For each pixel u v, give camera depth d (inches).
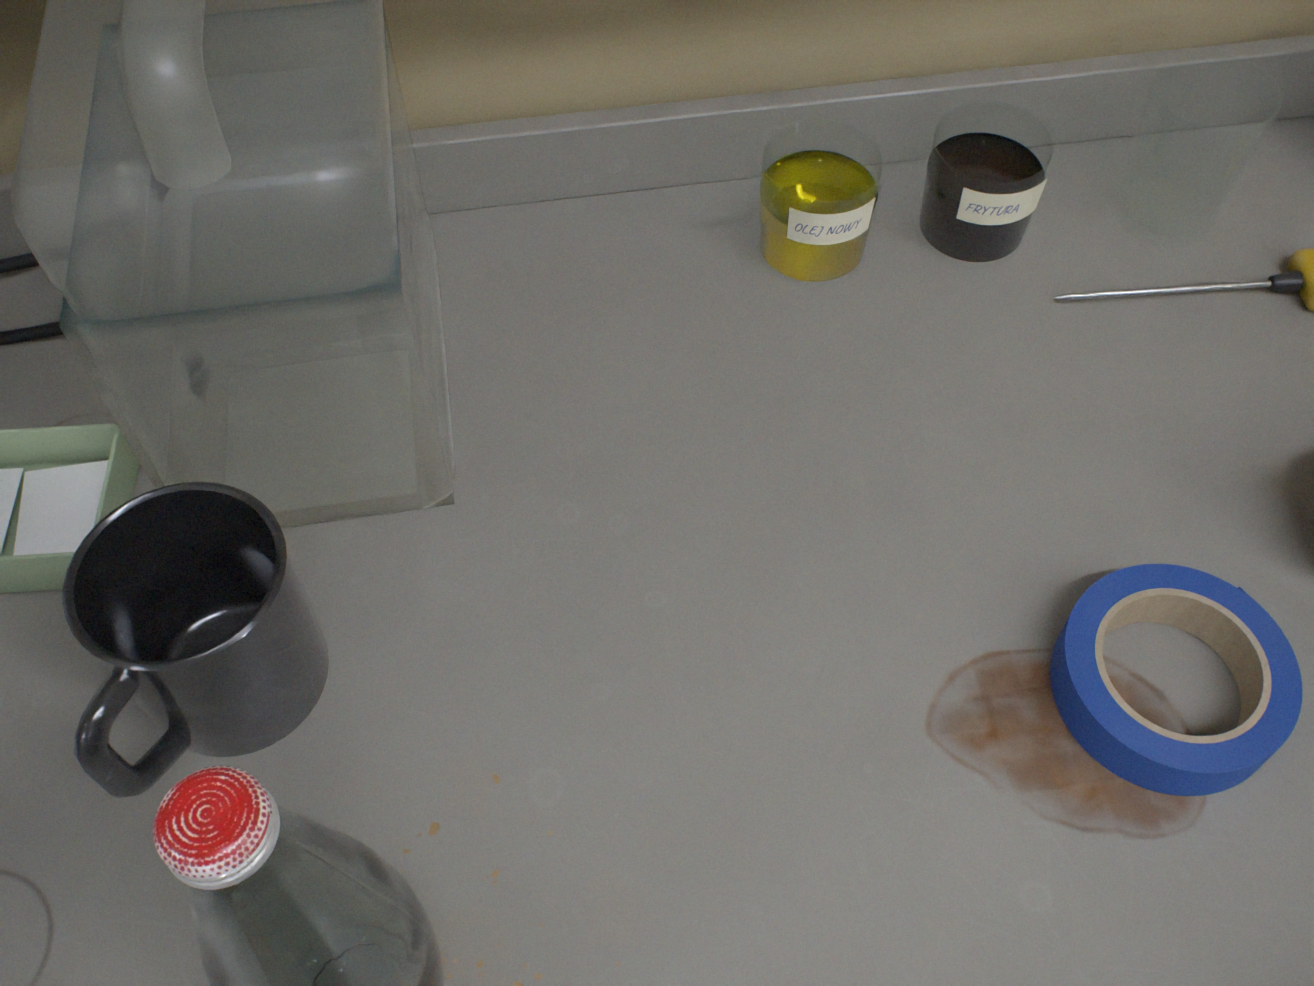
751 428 24.53
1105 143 29.12
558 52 26.22
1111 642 21.83
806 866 19.67
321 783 20.51
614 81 27.02
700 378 25.25
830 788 20.38
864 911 19.27
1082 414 24.65
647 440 24.38
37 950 19.06
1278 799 20.22
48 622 22.24
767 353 25.60
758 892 19.45
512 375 25.33
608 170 27.68
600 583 22.59
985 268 26.90
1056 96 27.89
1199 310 26.17
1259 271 26.79
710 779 20.49
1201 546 22.92
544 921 19.23
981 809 20.16
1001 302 26.34
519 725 21.05
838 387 25.09
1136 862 19.66
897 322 26.05
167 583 20.84
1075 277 26.73
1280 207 27.88
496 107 27.11
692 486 23.76
